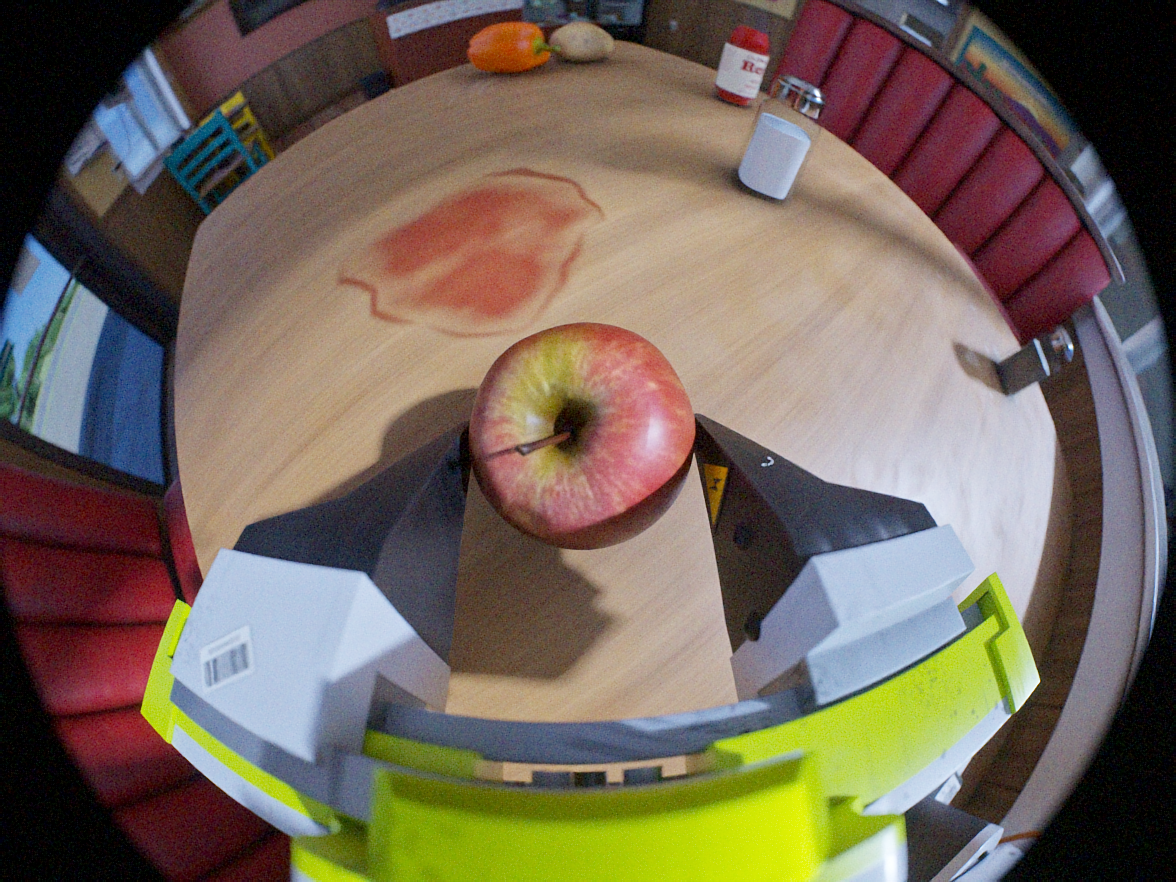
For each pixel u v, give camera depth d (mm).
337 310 152
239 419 136
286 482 129
